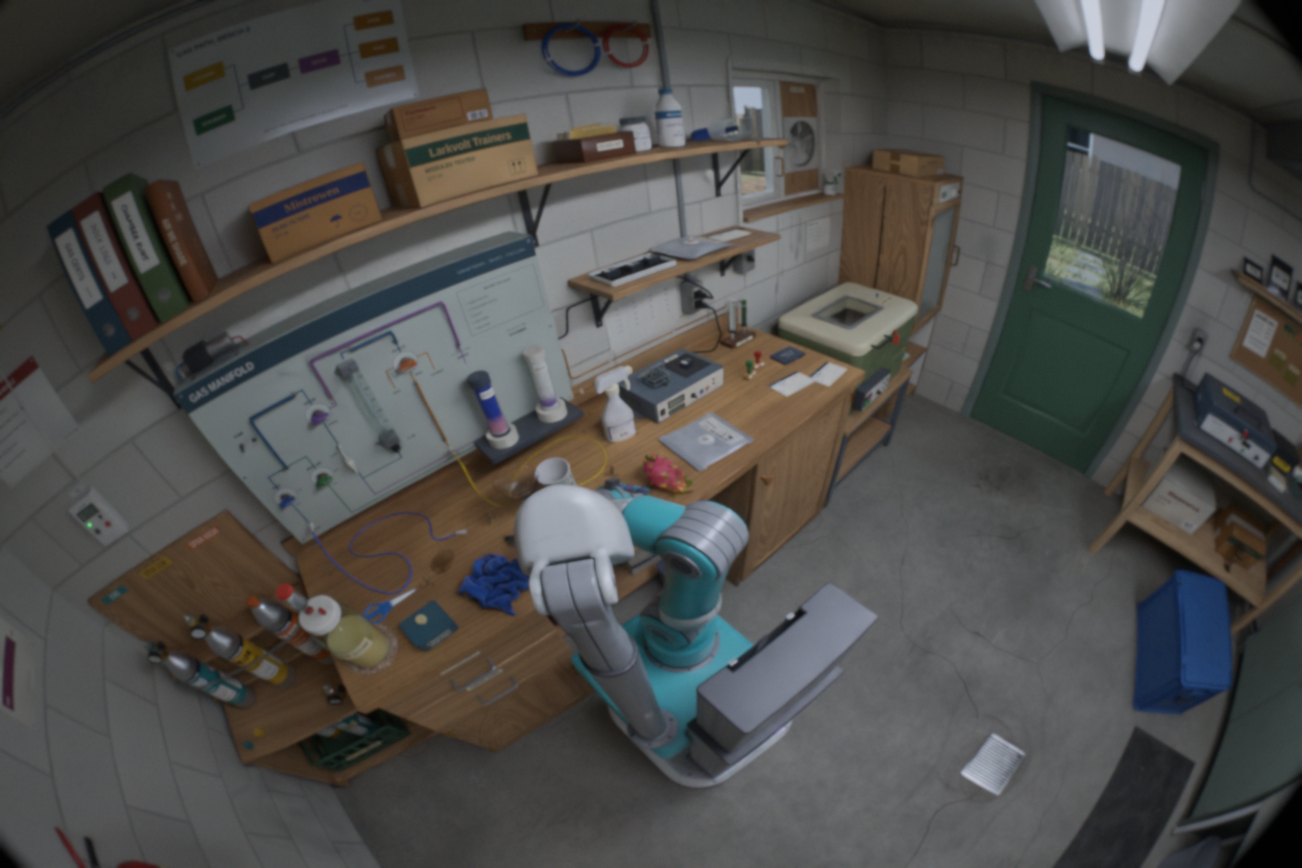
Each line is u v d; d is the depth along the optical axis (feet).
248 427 2.483
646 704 1.632
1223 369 3.136
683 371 4.535
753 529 4.876
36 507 1.619
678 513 1.825
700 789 3.765
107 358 1.488
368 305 2.681
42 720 0.820
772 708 1.420
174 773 1.742
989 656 4.268
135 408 2.110
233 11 1.221
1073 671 3.644
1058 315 5.397
